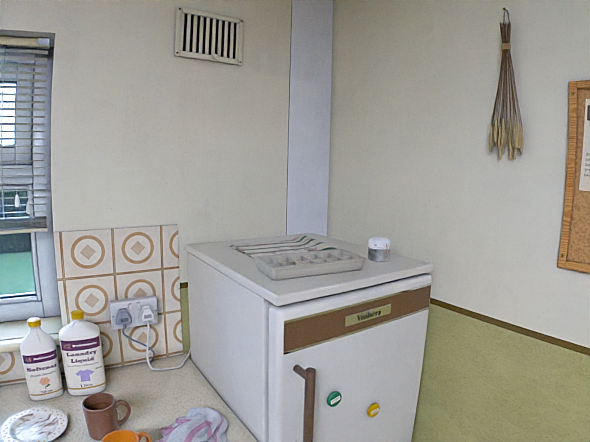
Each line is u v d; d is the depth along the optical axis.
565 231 0.807
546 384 0.851
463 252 1.062
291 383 0.783
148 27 1.091
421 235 1.186
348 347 0.867
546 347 0.857
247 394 0.891
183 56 1.157
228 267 0.944
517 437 0.907
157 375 1.122
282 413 0.779
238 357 0.919
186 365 1.199
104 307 1.108
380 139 1.310
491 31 0.938
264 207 1.403
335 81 1.489
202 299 1.108
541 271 0.872
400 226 1.256
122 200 1.115
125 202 1.121
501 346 0.963
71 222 1.036
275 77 1.366
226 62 1.241
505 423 0.941
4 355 0.941
